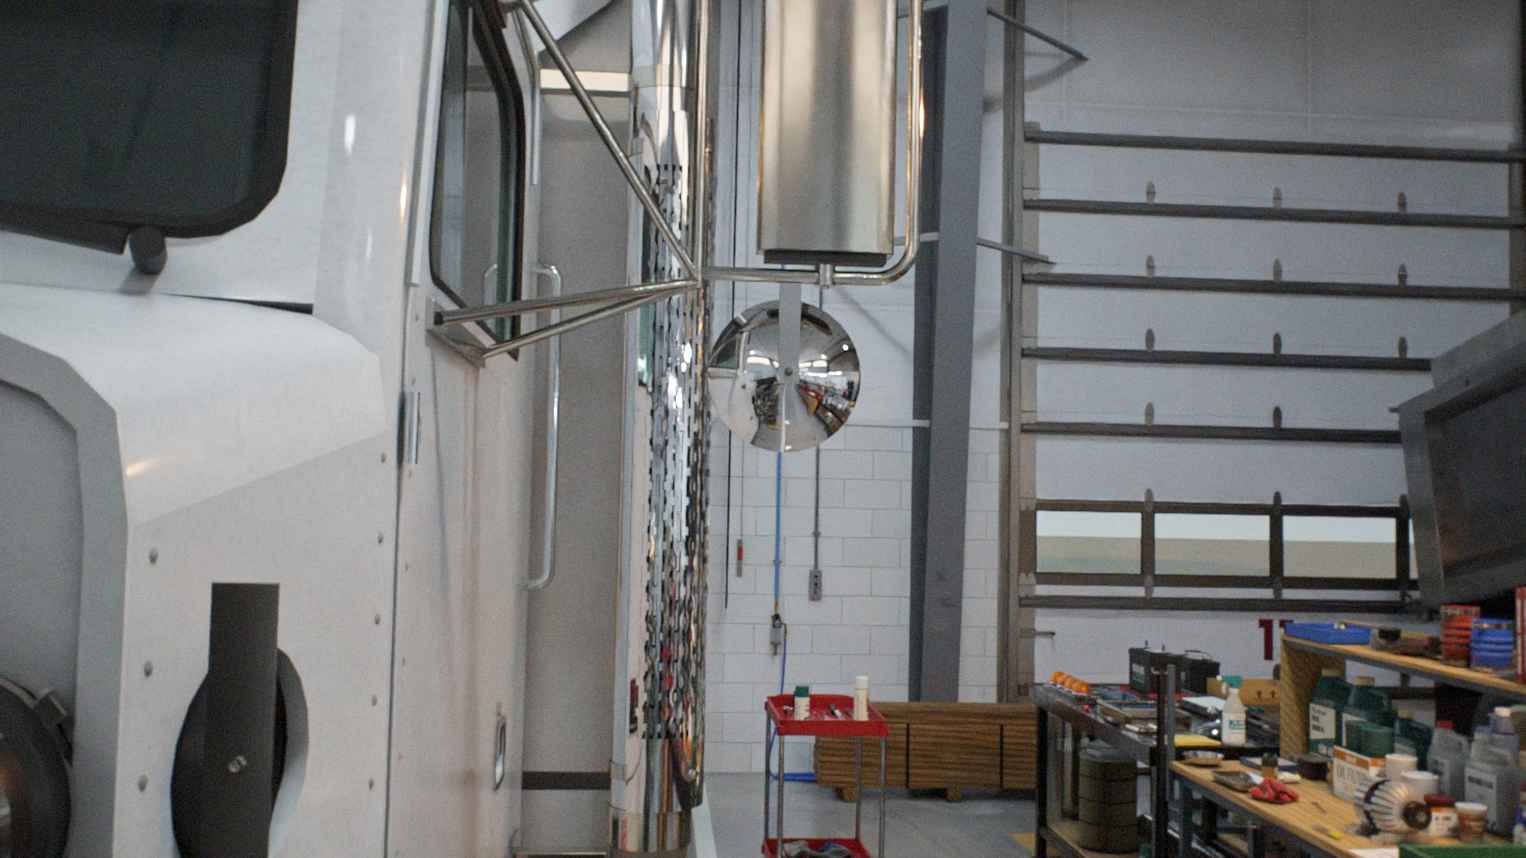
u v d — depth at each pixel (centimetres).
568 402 274.2
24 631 91.5
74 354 95.0
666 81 254.2
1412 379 995.2
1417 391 995.0
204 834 83.0
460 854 181.3
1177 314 983.5
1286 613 977.5
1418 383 995.4
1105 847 666.0
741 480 956.4
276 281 126.6
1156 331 981.6
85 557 90.6
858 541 960.6
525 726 269.9
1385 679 980.9
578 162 277.0
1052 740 754.7
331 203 130.1
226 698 83.5
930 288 973.8
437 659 158.0
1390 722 494.6
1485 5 1020.9
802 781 920.0
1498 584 758.6
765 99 177.6
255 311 122.7
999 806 856.1
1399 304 997.3
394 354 131.5
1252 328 987.5
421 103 140.9
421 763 148.9
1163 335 981.9
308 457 115.7
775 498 957.6
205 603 101.1
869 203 177.1
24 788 83.3
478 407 187.7
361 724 125.6
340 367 122.3
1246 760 533.1
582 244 276.1
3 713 84.7
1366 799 420.1
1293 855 669.0
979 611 964.8
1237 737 560.4
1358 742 473.4
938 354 894.9
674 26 255.3
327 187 130.5
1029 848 750.9
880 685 956.3
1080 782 679.3
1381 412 991.9
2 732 84.0
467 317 150.1
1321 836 419.9
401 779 137.2
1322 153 998.8
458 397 169.0
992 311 977.6
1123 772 667.3
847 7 178.0
